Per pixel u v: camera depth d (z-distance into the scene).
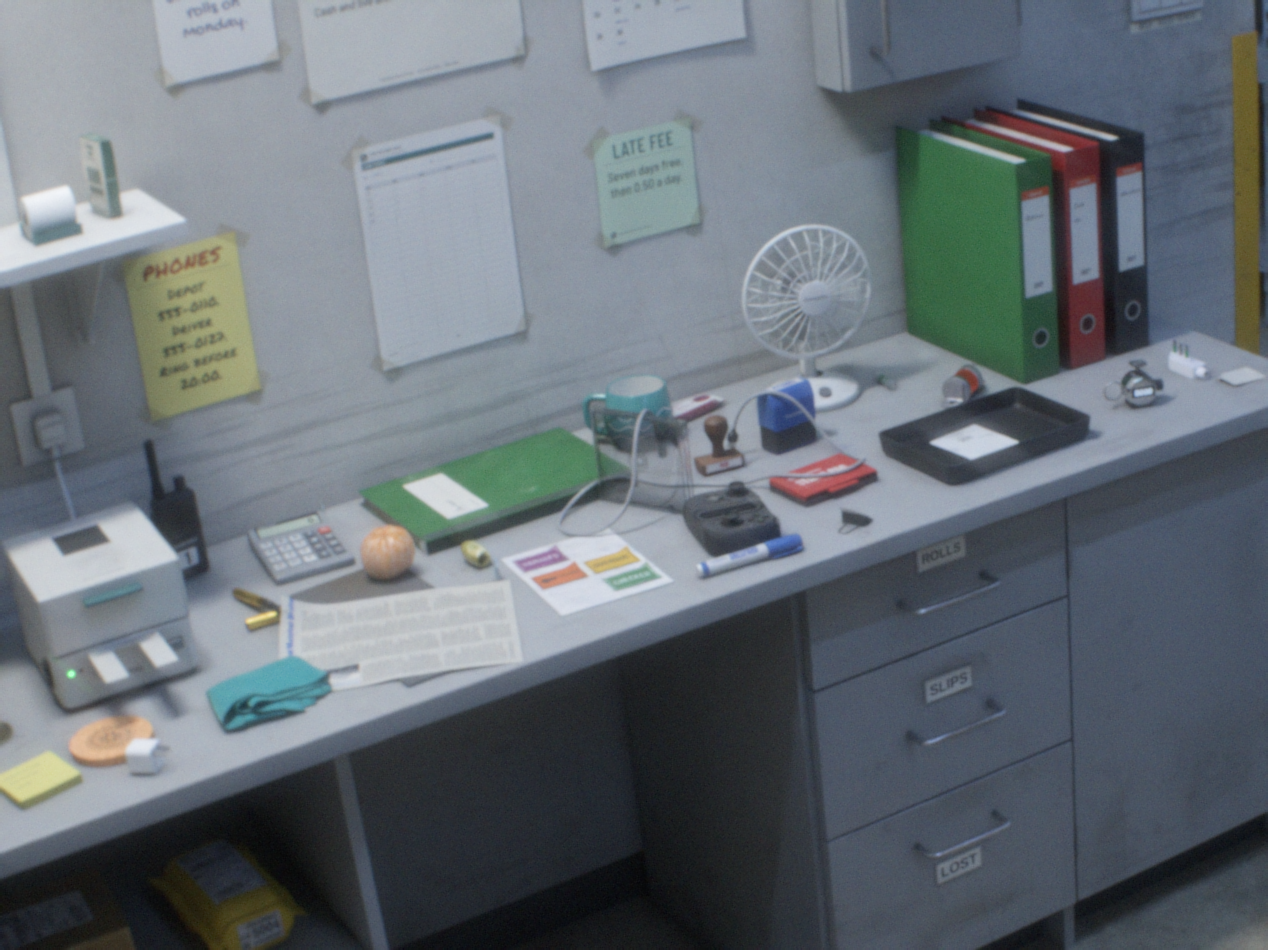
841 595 2.792
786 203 3.207
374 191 2.831
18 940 2.467
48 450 2.678
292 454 2.891
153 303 2.705
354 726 2.417
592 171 3.009
